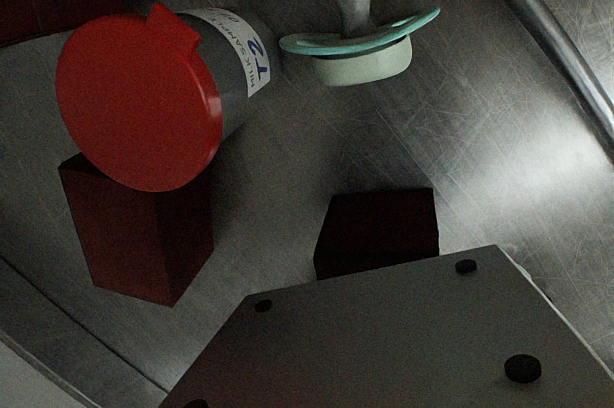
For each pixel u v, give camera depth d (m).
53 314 0.307
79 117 0.105
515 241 0.182
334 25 0.148
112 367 0.325
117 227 0.165
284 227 0.210
